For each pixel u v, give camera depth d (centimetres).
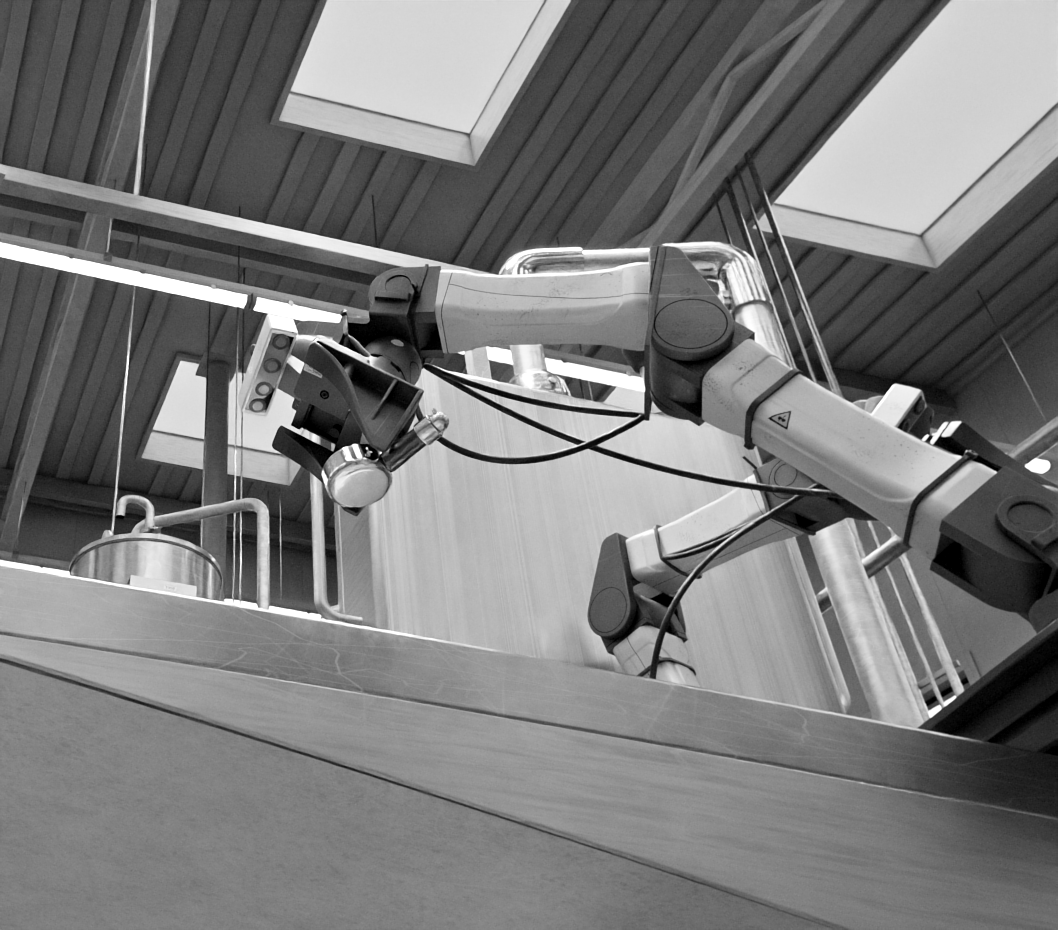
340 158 756.1
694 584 167.5
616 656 148.0
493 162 758.6
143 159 767.1
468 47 729.1
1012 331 846.4
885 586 913.0
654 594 153.0
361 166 764.6
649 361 106.7
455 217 792.6
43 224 810.8
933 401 881.2
